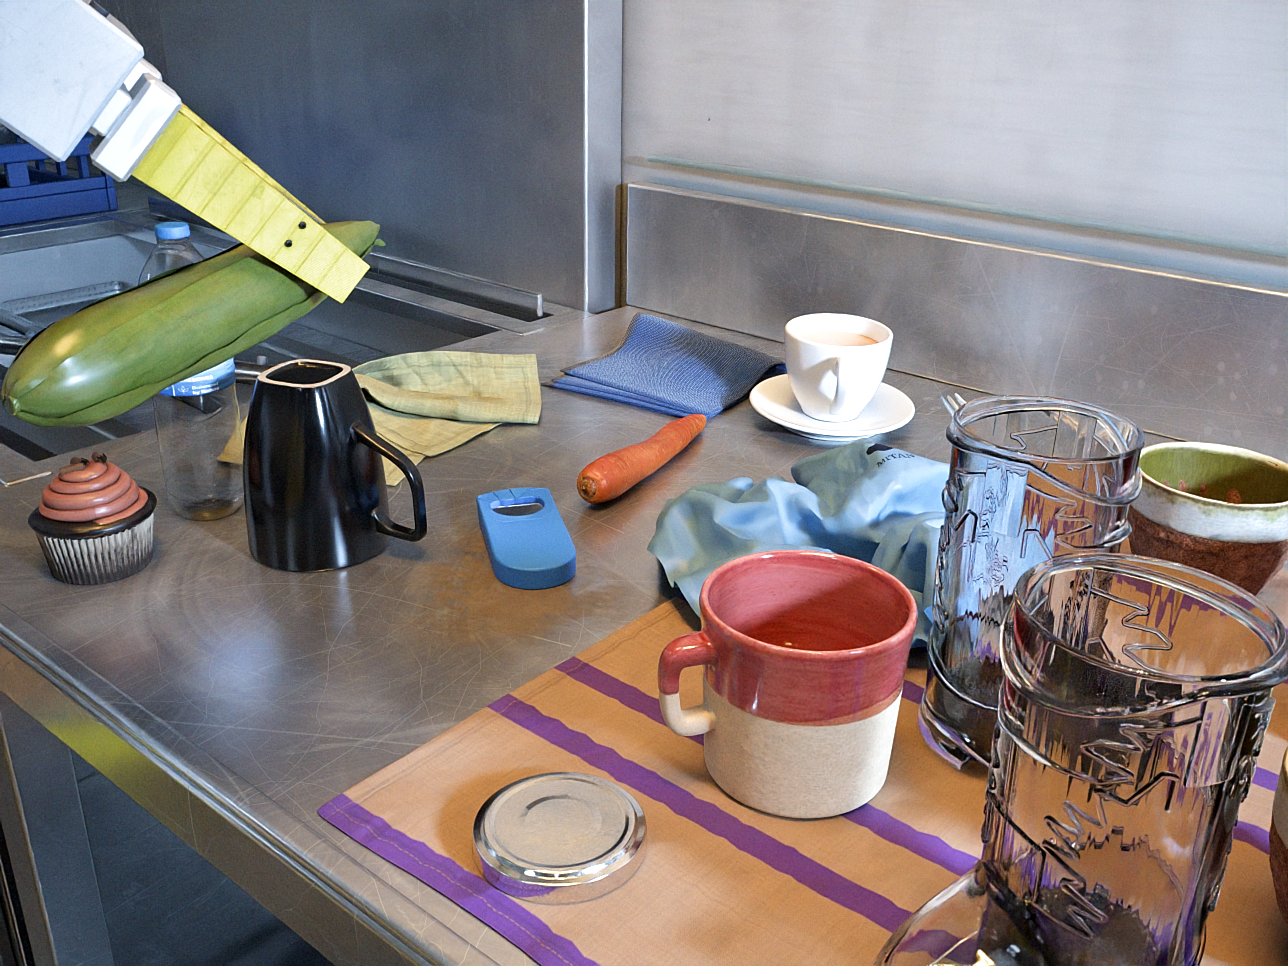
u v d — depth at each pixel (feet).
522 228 4.054
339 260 1.443
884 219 3.380
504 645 2.040
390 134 4.348
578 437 2.914
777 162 3.551
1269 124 2.696
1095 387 3.055
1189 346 2.877
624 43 3.784
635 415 3.059
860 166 3.380
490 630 2.084
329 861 1.514
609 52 3.737
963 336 3.249
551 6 3.692
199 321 1.335
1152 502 2.094
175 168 1.292
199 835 1.717
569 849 1.522
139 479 2.643
